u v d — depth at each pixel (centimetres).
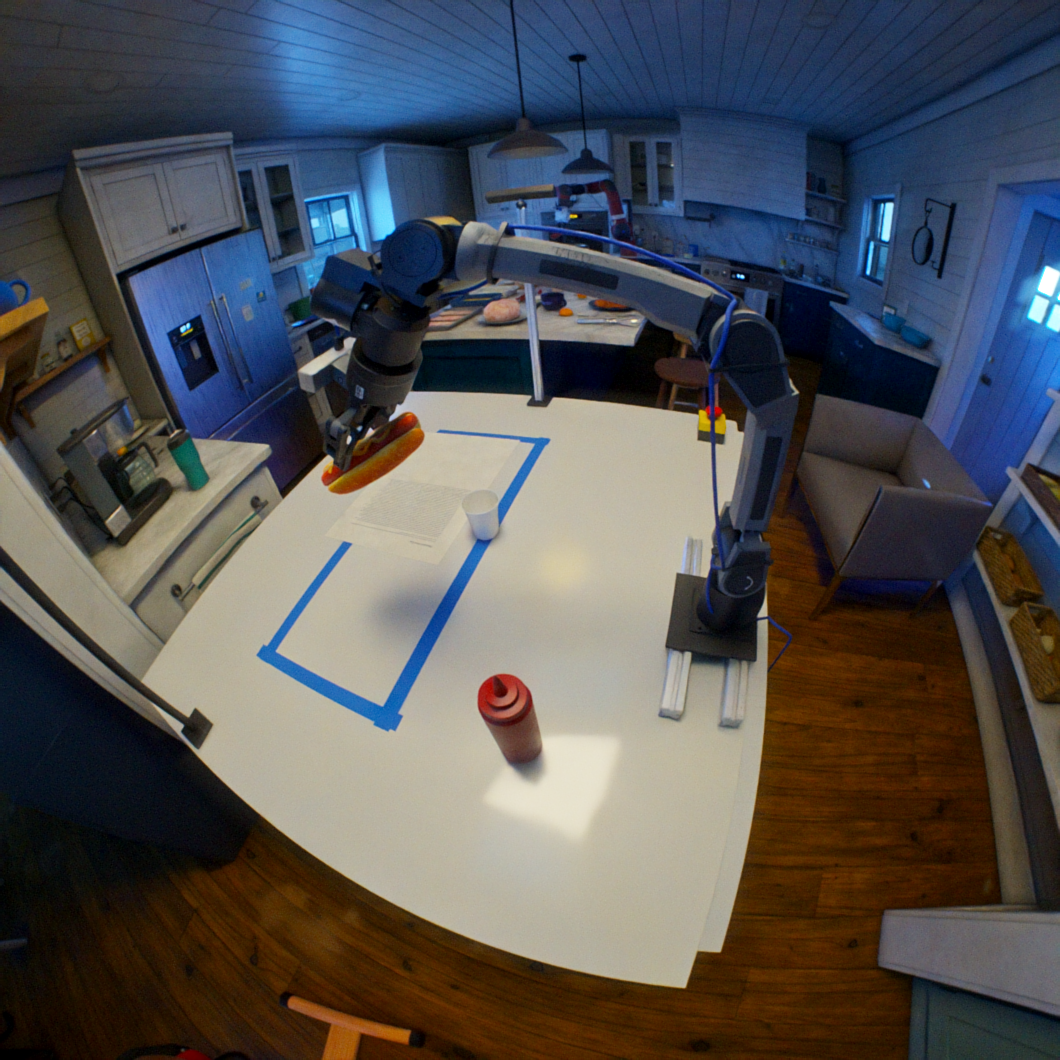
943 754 86.3
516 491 87.0
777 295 326.2
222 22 44.8
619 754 46.9
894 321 179.7
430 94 186.0
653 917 30.1
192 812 74.1
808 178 247.8
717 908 29.5
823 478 146.0
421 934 77.1
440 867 36.8
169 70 53.5
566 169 202.2
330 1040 42.0
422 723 52.0
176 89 66.4
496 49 126.1
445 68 143.9
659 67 147.0
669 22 89.8
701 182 283.6
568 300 187.6
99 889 57.9
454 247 27.4
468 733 50.7
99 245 84.9
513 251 26.7
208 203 130.2
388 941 73.8
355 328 32.8
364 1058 41.5
